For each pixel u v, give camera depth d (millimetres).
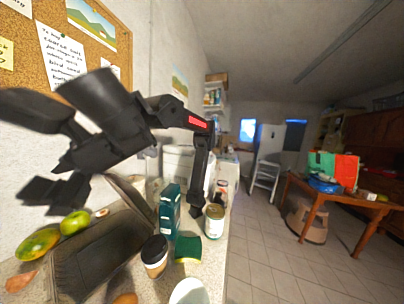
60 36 258
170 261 268
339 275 770
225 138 3603
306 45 1061
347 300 625
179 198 357
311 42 1017
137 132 130
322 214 1022
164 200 301
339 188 870
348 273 780
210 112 1875
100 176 422
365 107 1762
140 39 495
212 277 240
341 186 859
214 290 216
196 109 1352
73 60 291
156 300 194
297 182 1273
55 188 101
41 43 231
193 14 870
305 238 1078
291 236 1146
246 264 864
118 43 401
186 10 818
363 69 1266
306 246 1026
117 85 103
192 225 395
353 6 672
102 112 100
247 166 2949
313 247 1014
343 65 1257
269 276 778
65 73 281
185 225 393
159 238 242
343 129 1935
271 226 1290
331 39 949
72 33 278
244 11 815
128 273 233
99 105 95
